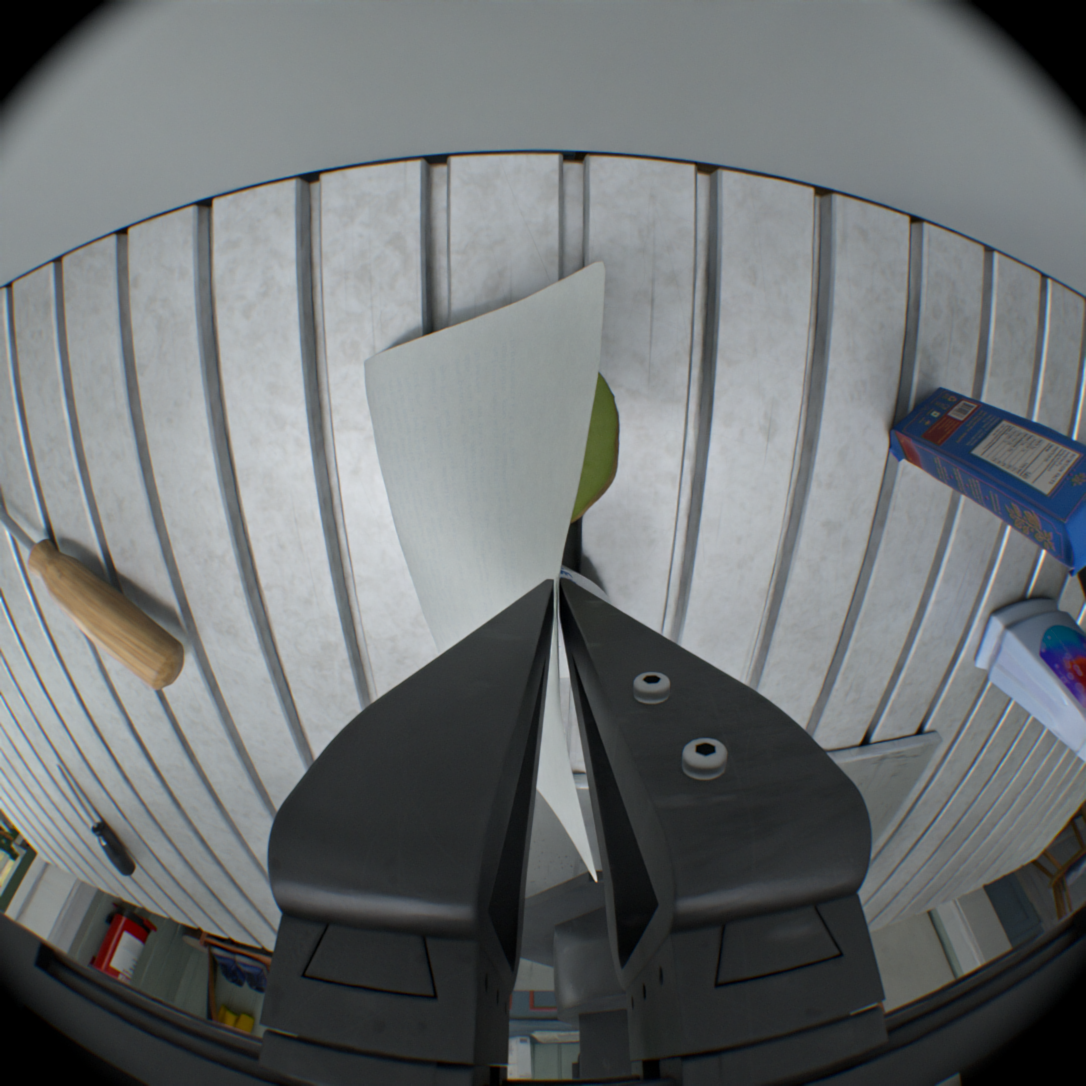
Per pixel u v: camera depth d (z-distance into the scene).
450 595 0.174
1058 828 0.420
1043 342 0.170
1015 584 0.231
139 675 0.211
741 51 0.067
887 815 0.305
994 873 0.448
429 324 0.187
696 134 0.123
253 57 0.060
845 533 0.217
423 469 0.166
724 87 0.086
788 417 0.195
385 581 0.227
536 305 0.125
